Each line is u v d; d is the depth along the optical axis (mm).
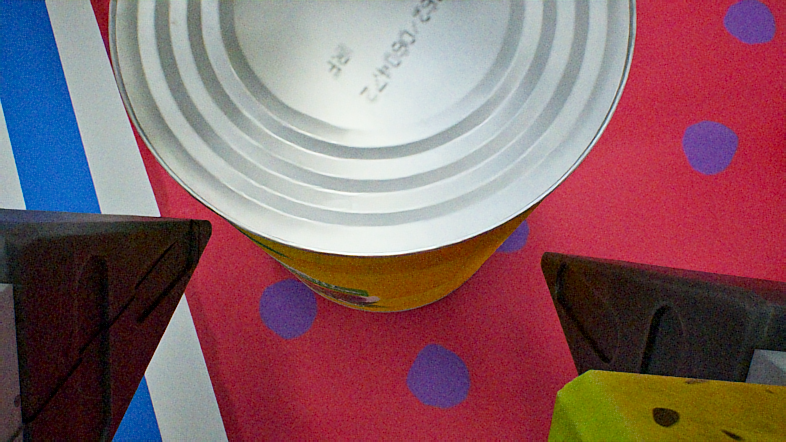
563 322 94
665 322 65
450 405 169
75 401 59
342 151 80
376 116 80
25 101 193
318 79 82
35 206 185
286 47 83
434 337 173
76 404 59
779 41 194
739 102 186
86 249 58
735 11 196
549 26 84
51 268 52
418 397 170
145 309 79
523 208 77
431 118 80
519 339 173
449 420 168
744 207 181
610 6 84
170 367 173
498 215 78
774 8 196
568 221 181
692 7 197
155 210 184
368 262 81
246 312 176
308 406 170
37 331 51
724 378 53
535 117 80
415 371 171
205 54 83
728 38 194
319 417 169
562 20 84
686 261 178
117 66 83
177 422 170
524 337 173
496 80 82
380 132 80
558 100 81
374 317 175
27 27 199
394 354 172
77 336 58
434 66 82
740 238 179
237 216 78
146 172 186
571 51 82
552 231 180
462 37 83
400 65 82
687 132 184
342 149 80
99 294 64
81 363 61
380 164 79
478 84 81
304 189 78
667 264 177
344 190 78
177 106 82
